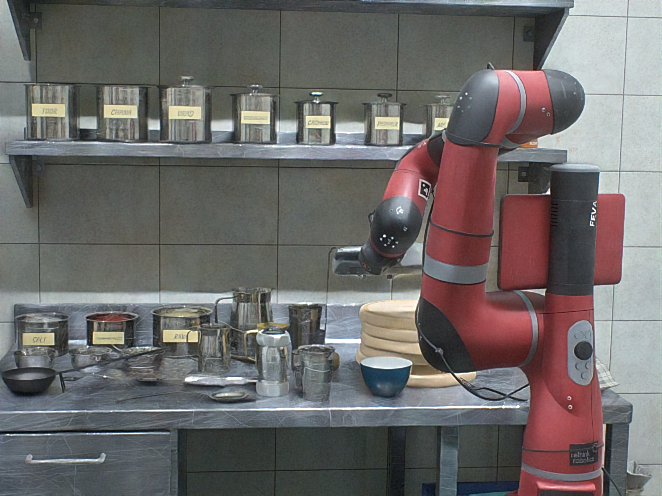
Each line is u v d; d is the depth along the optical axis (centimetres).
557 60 272.2
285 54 264.9
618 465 219.4
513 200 175.4
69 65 259.9
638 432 286.9
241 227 269.1
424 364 226.5
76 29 259.0
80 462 201.6
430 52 268.6
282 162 268.1
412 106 269.8
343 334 272.5
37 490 205.6
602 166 276.8
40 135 241.8
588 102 274.4
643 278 281.7
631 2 272.4
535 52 268.9
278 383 217.3
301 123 249.4
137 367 234.7
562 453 176.9
